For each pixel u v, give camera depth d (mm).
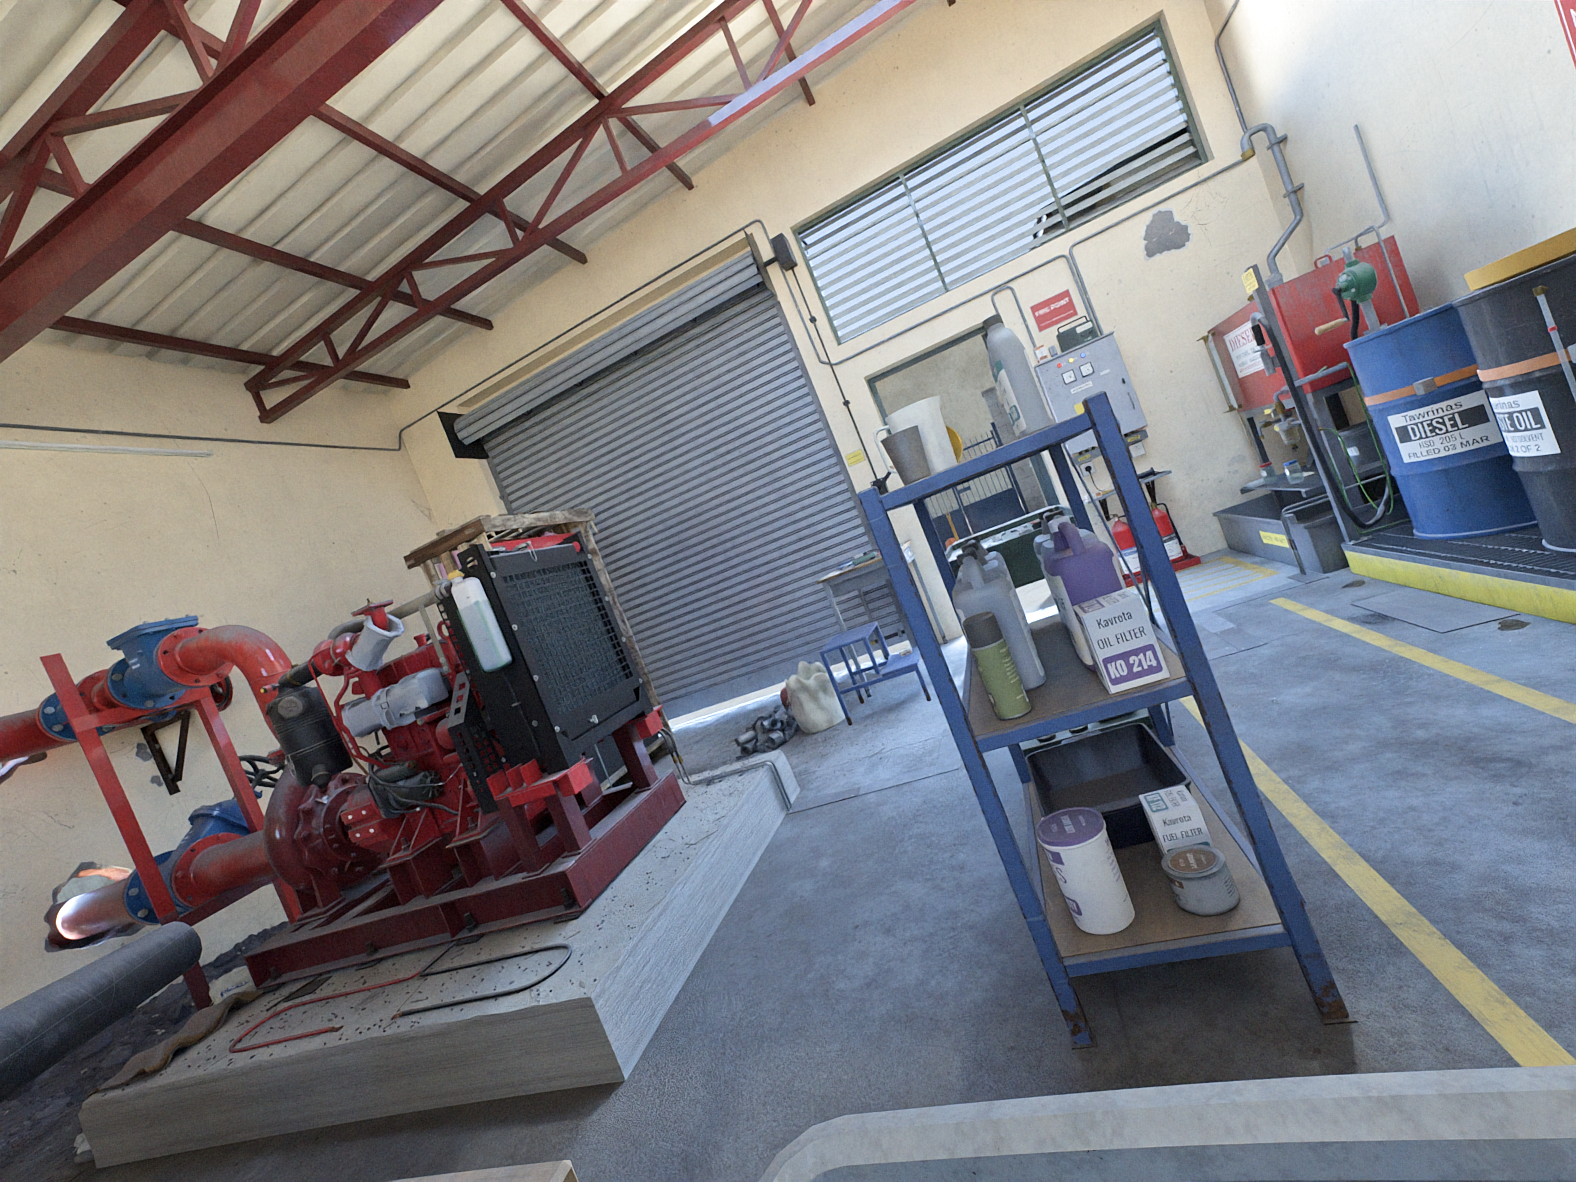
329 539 5385
